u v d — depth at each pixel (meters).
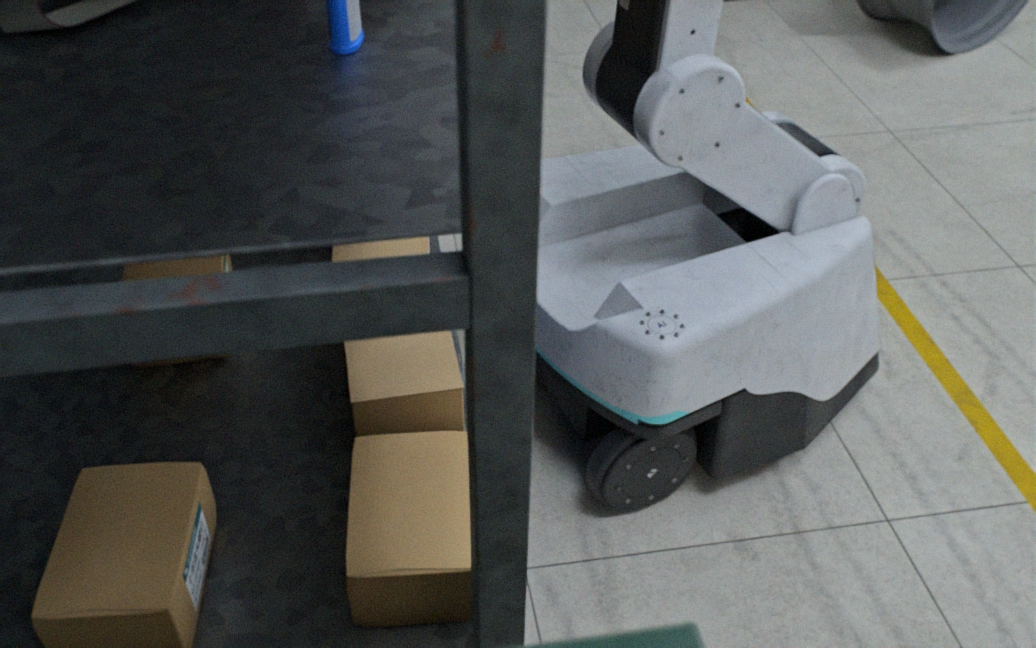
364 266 0.480
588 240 1.626
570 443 1.676
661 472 1.511
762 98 2.658
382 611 0.755
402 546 0.746
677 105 1.272
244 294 0.463
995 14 2.932
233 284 0.469
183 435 0.932
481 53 0.398
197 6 0.724
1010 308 1.955
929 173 2.357
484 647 0.695
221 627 0.771
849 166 1.498
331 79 0.630
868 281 1.569
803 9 3.134
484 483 0.577
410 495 0.785
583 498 1.582
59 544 0.750
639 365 1.336
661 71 1.271
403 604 0.751
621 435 1.449
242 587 0.800
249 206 0.515
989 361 1.833
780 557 1.491
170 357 0.478
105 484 0.796
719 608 1.423
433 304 0.481
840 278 1.487
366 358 0.912
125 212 0.511
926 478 1.612
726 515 1.554
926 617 1.409
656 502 1.575
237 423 0.944
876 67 2.805
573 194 1.592
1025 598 1.433
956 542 1.512
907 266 2.065
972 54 2.870
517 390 0.530
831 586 1.451
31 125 0.584
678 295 1.386
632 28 1.293
